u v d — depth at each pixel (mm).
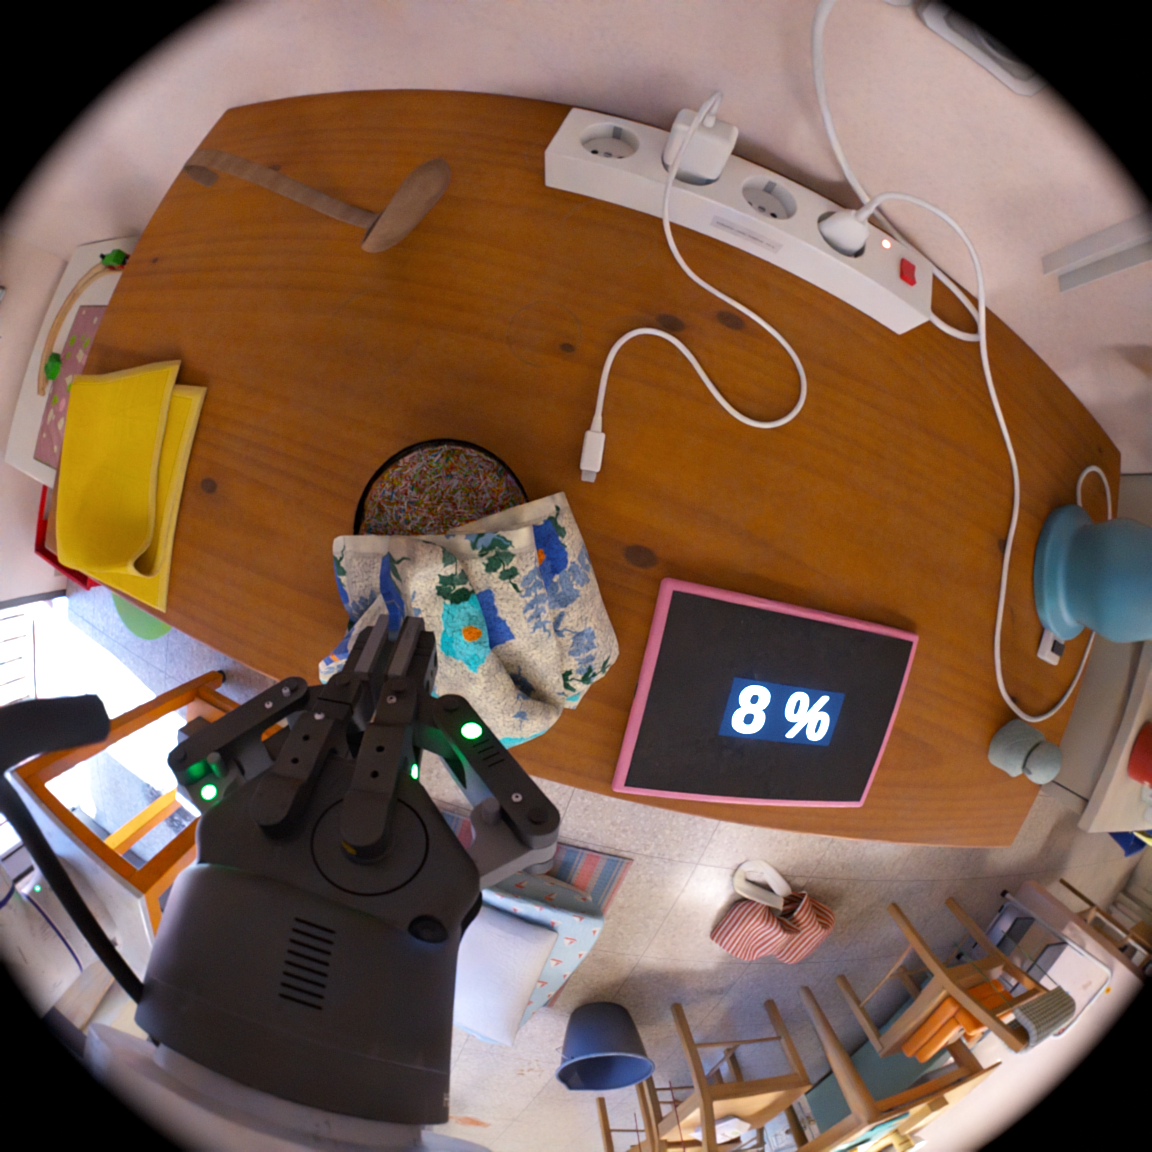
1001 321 301
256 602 304
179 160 314
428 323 289
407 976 74
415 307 287
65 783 1122
